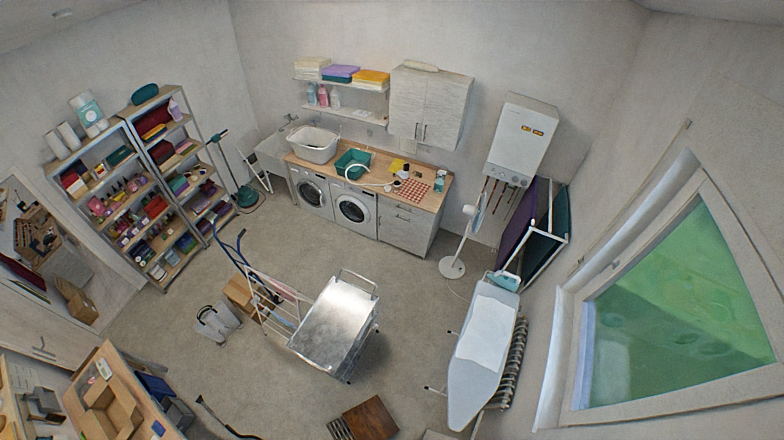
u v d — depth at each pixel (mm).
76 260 2279
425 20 1816
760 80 329
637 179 1061
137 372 1600
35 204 2230
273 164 3166
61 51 1053
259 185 3940
